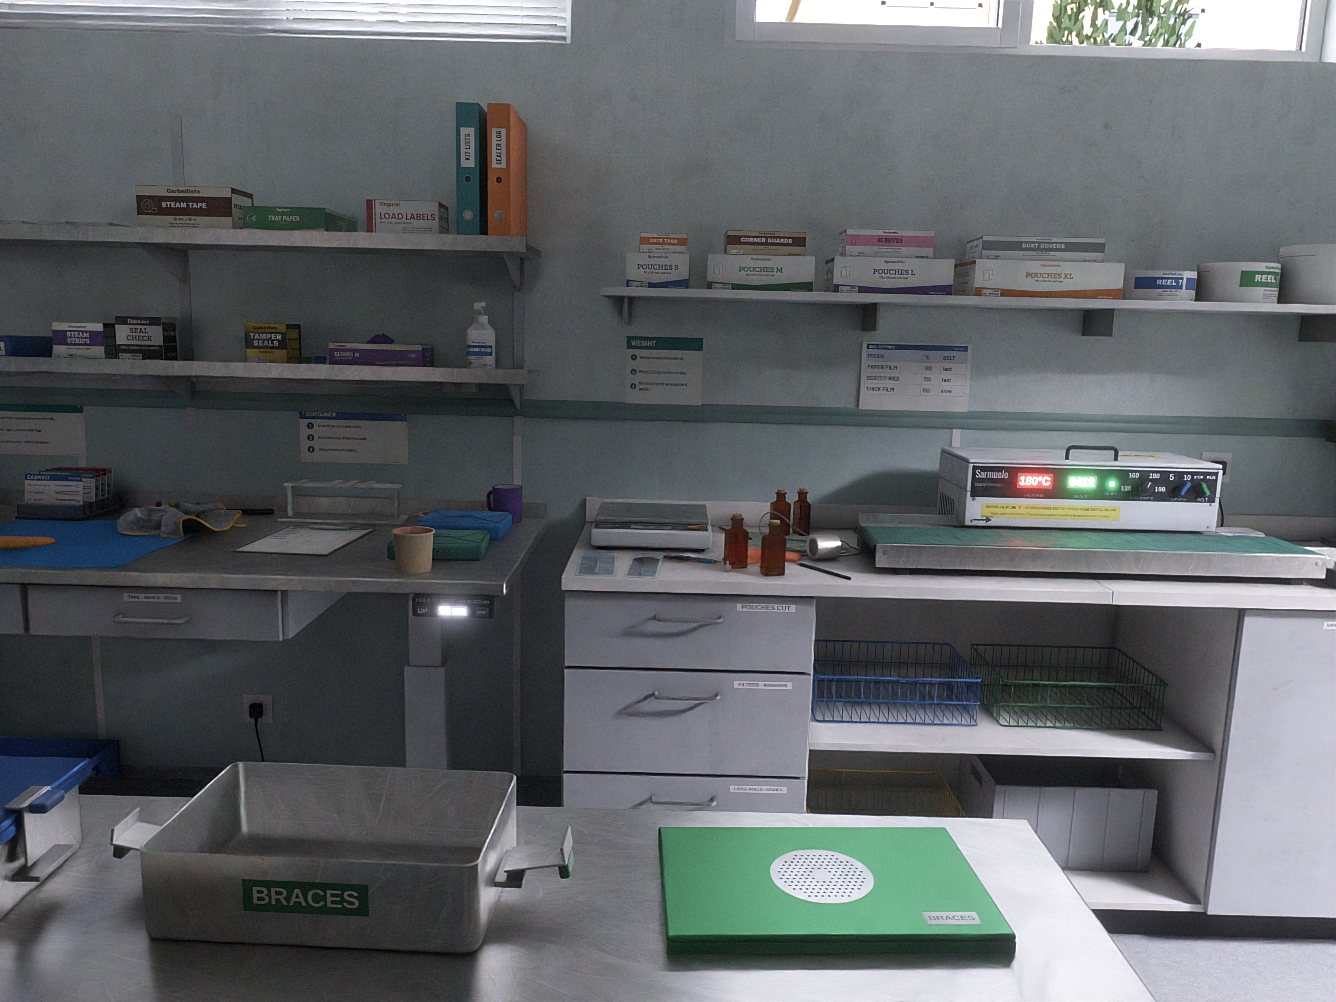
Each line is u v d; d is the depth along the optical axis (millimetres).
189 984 843
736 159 2729
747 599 2275
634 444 2861
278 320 2809
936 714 2567
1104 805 2523
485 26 2695
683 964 886
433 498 2891
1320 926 2488
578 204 2752
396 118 2717
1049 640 2929
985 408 2837
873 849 1056
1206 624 2426
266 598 2140
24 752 2951
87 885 986
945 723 2492
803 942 904
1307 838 2363
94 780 2640
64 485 2638
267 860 881
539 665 2973
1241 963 2387
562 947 906
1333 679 2298
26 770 1021
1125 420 2833
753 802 2357
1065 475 2505
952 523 2575
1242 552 2332
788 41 2739
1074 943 932
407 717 2507
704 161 2730
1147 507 2517
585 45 2683
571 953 898
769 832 1087
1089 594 2248
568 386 2835
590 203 2751
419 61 2692
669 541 2514
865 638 2931
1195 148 2716
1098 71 2685
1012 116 2706
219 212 2551
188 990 836
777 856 1037
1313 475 2863
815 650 2939
